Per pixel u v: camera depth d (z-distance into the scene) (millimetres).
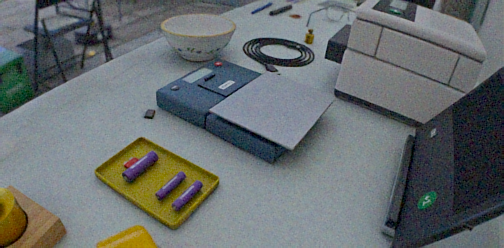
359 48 449
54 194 336
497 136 229
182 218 307
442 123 355
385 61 435
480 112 284
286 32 777
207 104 432
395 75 435
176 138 423
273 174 374
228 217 322
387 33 409
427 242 231
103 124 444
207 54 586
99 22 1766
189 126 445
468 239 273
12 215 247
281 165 386
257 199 342
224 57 634
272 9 952
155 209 325
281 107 418
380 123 466
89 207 325
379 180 366
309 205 336
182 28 654
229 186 357
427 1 677
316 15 932
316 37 761
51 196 333
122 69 585
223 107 413
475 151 249
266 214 326
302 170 380
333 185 360
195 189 335
